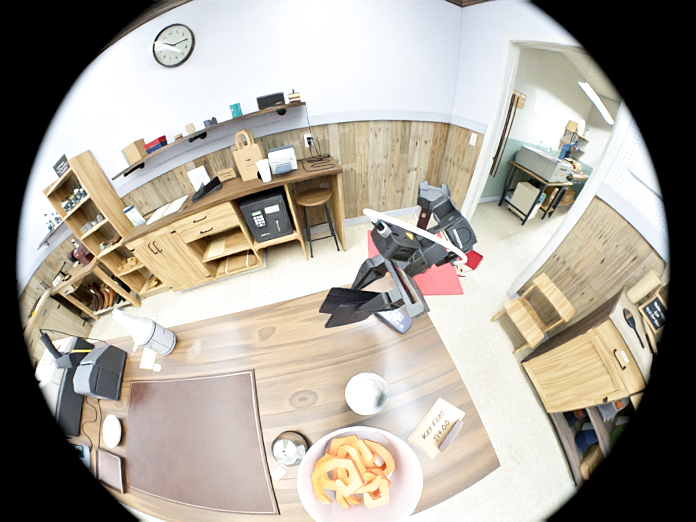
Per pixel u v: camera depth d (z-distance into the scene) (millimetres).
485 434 260
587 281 677
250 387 376
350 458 223
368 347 440
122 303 1482
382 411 337
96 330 1334
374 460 249
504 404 865
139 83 550
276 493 216
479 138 1263
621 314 323
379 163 1735
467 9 541
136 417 270
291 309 525
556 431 584
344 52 902
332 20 690
